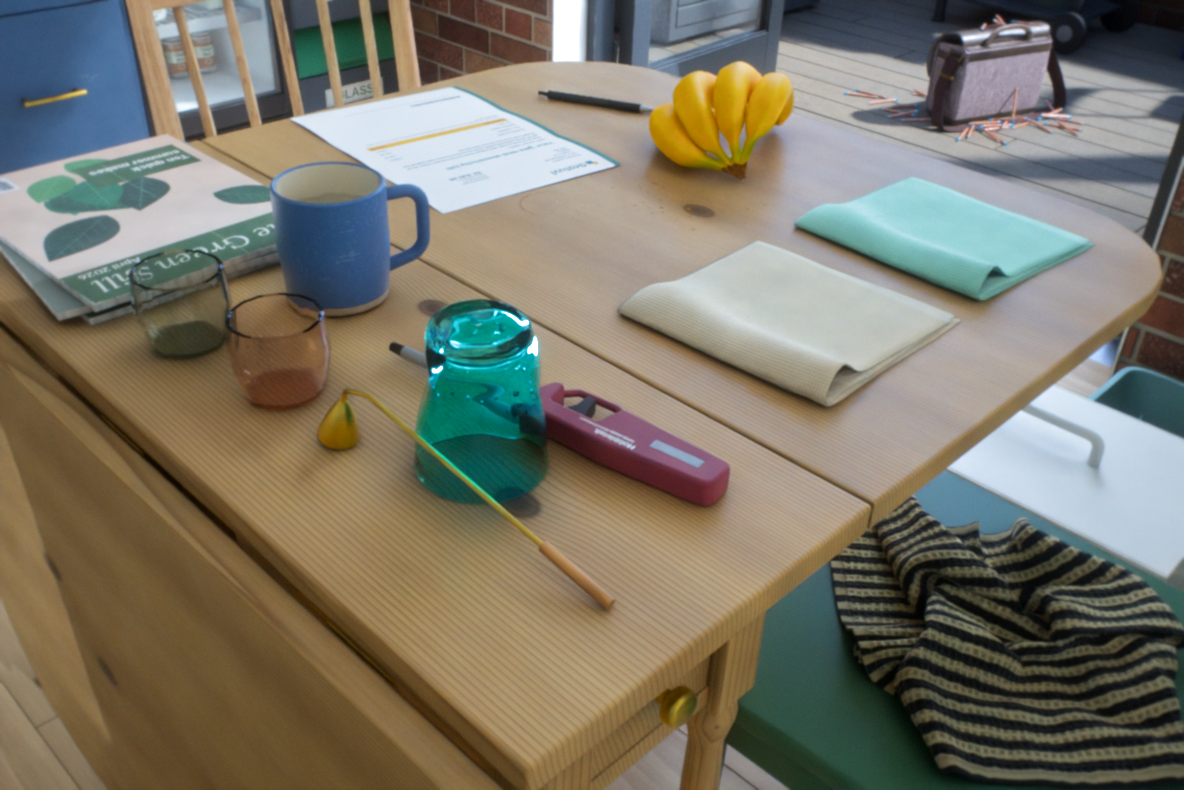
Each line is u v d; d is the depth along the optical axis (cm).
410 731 54.8
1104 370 228.0
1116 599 100.1
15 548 102.9
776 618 100.8
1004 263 94.9
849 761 87.9
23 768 138.9
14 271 88.5
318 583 60.2
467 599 59.4
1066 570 103.3
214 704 74.6
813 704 92.6
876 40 427.7
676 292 85.6
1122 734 89.3
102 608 87.3
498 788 52.2
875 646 94.8
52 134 261.7
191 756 84.6
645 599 59.9
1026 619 99.1
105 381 75.8
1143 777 86.9
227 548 65.4
